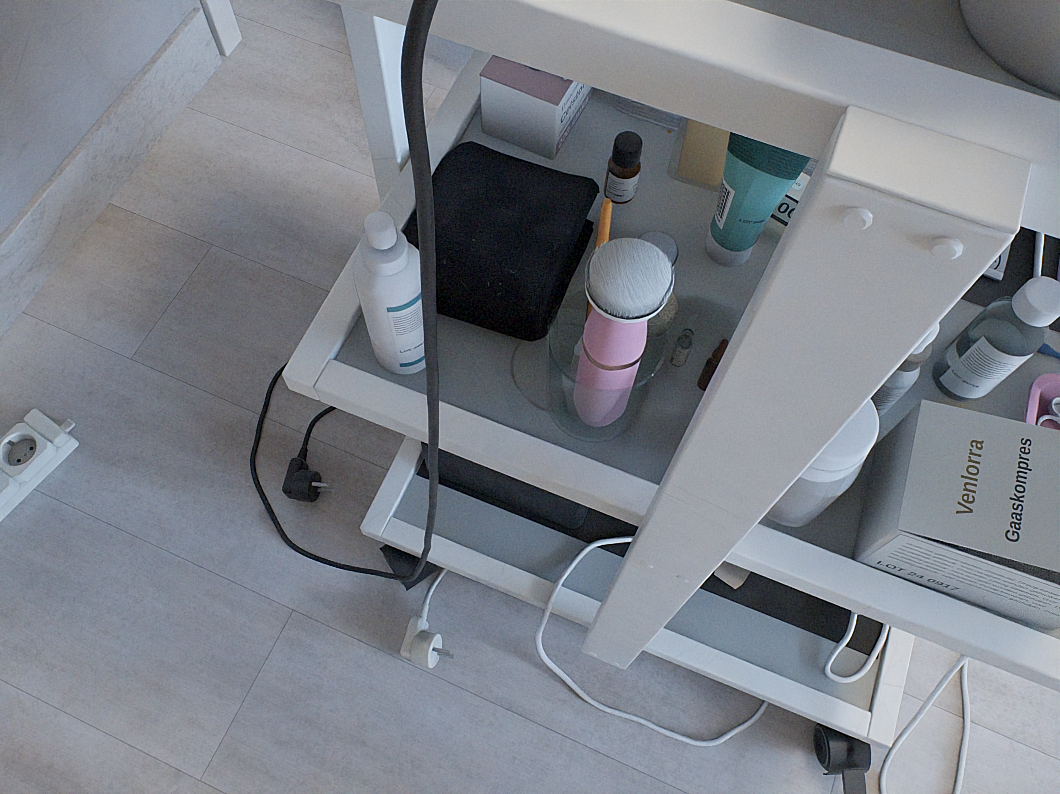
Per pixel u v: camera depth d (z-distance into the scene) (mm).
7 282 1096
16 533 1017
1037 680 548
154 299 1154
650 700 960
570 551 942
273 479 1054
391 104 619
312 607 991
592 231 663
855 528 578
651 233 637
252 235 1202
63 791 904
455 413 596
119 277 1167
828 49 242
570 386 616
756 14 247
